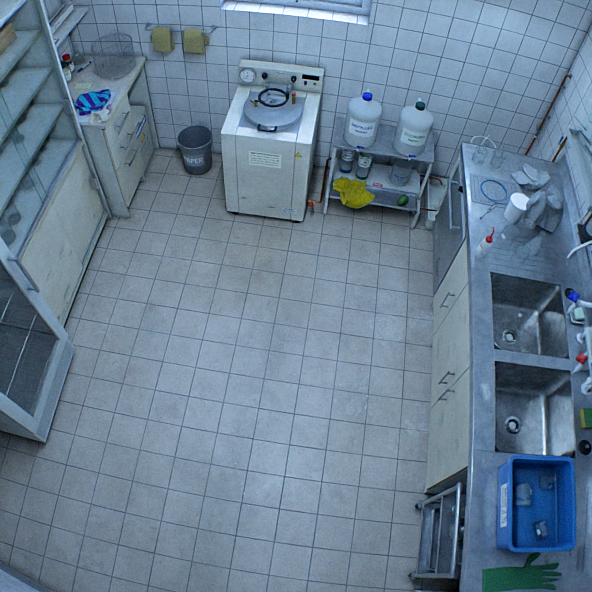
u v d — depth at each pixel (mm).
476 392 2117
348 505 2706
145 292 3291
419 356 3177
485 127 3314
